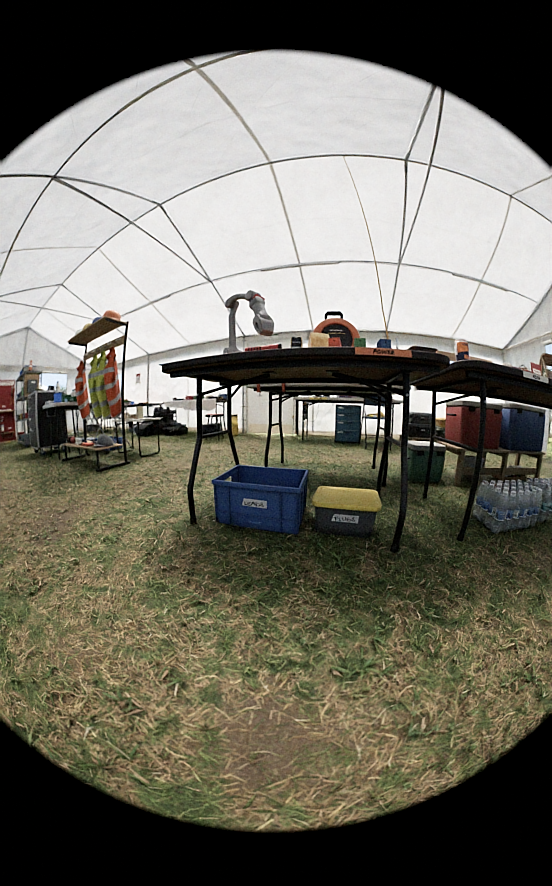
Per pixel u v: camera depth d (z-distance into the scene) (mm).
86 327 1721
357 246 2171
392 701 183
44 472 1441
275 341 4378
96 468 1771
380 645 342
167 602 487
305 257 2538
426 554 666
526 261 958
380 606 473
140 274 2757
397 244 1943
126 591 487
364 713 174
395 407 3879
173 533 875
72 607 343
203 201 1638
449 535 754
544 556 351
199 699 216
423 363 631
